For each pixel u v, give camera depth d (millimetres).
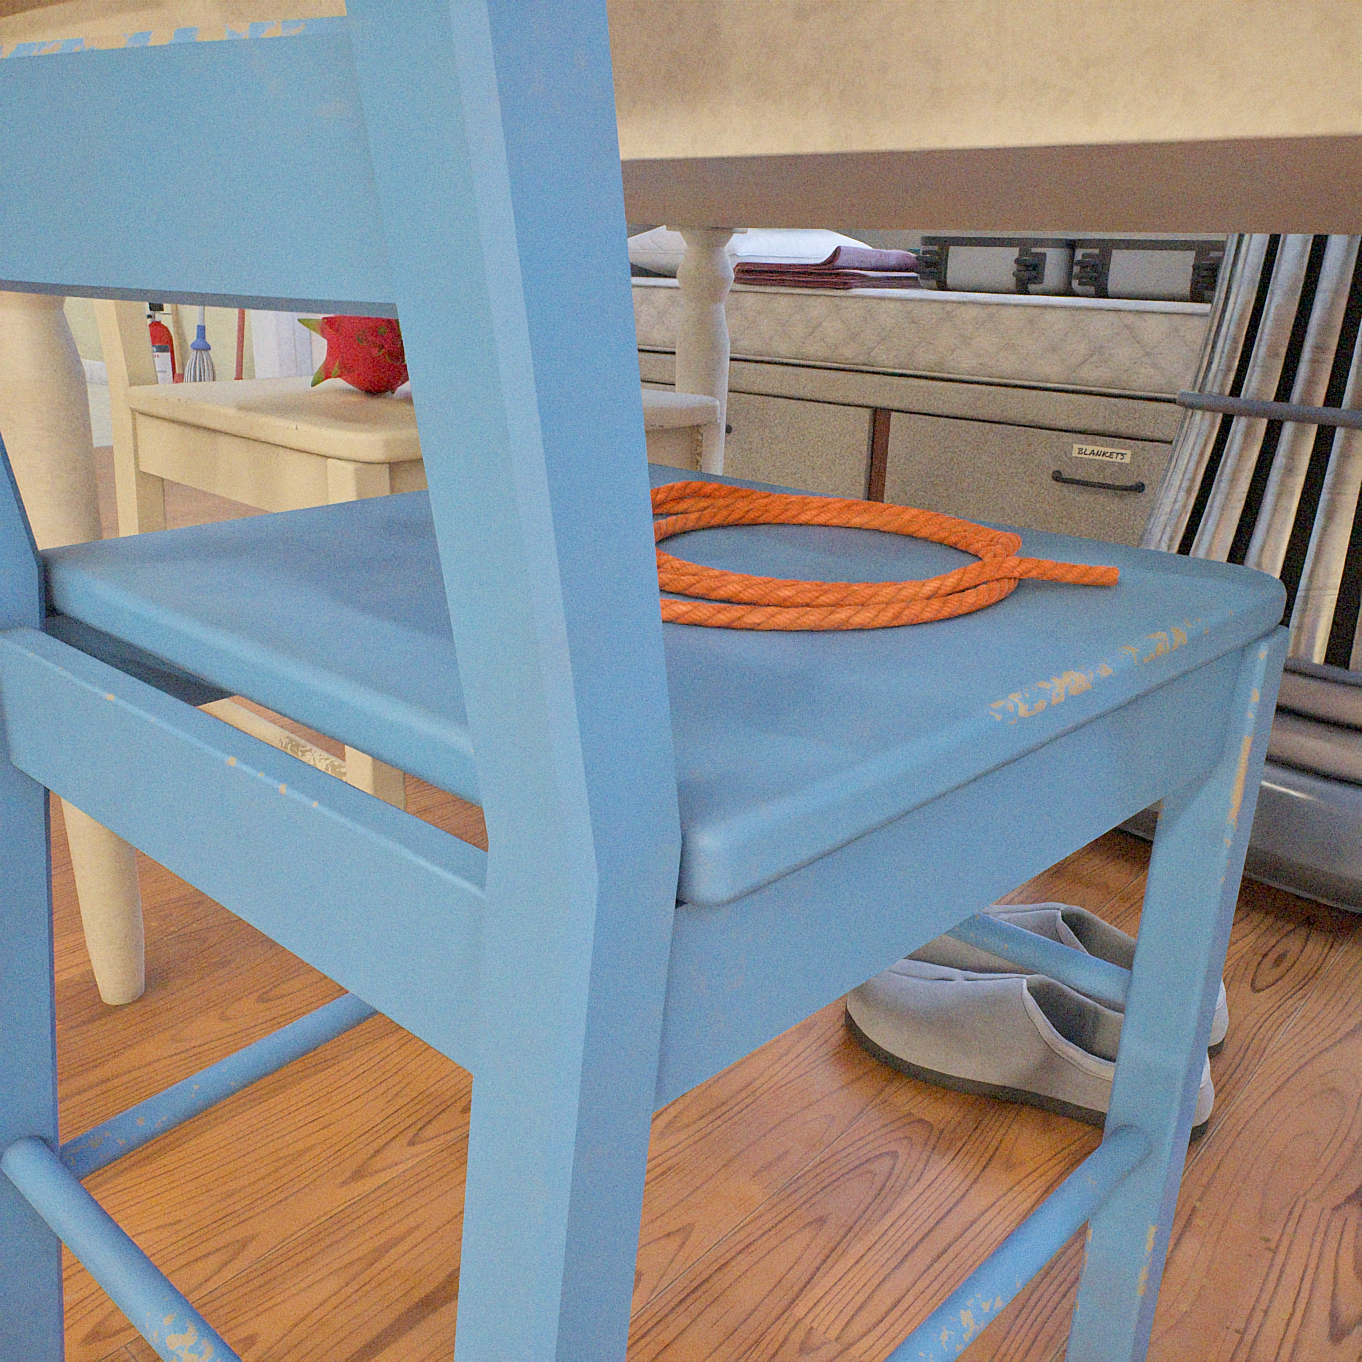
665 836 266
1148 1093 595
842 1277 737
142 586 459
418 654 392
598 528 228
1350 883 1111
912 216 842
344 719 365
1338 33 289
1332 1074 939
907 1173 823
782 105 393
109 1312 696
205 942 1068
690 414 1110
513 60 189
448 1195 791
